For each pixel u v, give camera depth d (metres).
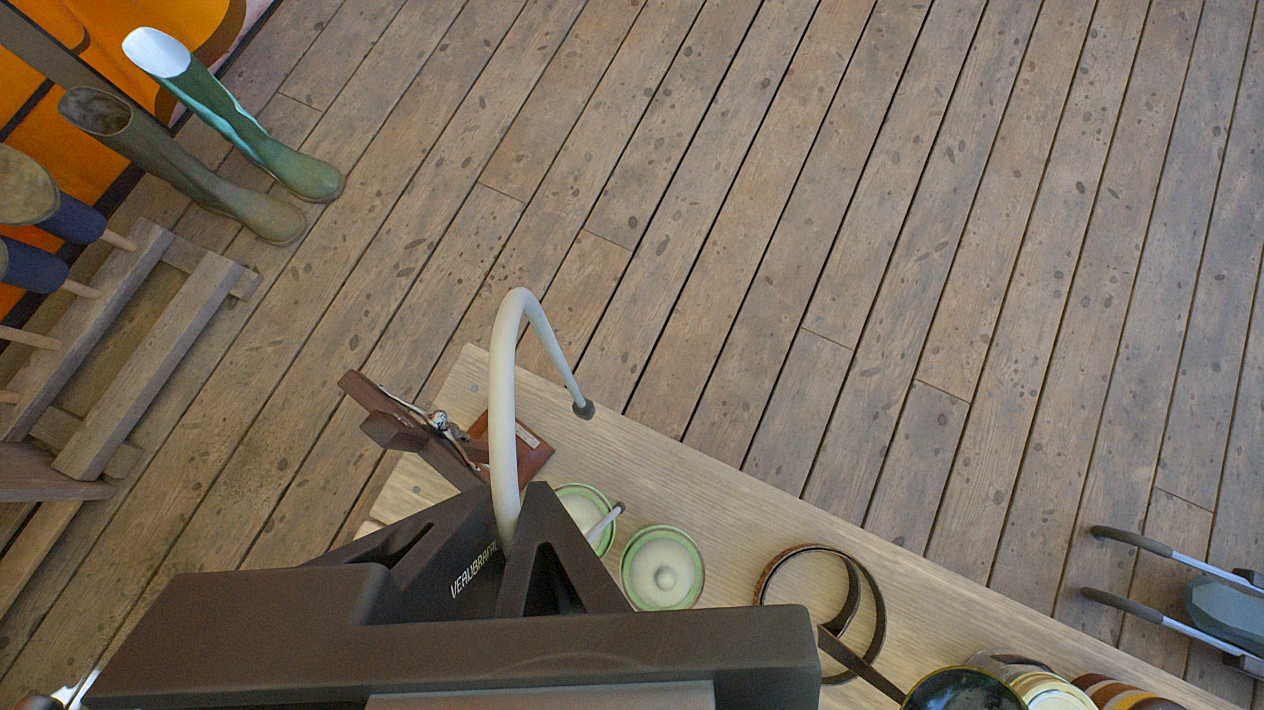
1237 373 1.444
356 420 1.323
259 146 1.356
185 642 0.073
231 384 1.331
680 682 0.065
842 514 1.315
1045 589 1.292
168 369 1.288
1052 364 1.429
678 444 0.591
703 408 1.364
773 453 1.344
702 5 1.680
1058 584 1.305
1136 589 1.300
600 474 0.580
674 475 0.583
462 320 1.395
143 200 1.438
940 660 0.549
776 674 0.064
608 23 1.634
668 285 1.440
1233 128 1.633
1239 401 1.425
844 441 1.358
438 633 0.070
